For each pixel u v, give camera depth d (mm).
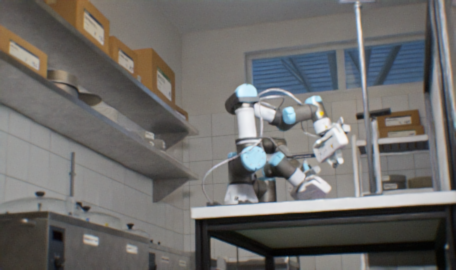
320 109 2641
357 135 5536
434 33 2241
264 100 5806
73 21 3409
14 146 3340
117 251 2987
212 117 5891
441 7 2296
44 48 3510
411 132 5071
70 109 3366
